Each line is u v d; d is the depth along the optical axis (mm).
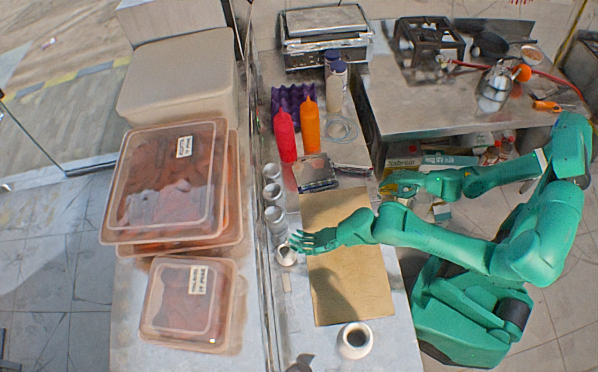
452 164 1861
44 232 2140
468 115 1427
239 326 688
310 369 912
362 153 1339
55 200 2291
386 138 1404
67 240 2101
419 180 1126
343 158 1330
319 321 993
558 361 1550
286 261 1063
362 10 1522
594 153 1838
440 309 1436
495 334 1318
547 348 1601
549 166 784
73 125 2728
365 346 750
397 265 1093
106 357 1681
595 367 1486
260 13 1560
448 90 1515
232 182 877
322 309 1013
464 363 1498
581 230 1975
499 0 1596
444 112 1439
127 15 920
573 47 1828
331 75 1412
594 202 2082
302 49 1475
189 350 660
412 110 1449
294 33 1410
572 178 636
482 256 861
